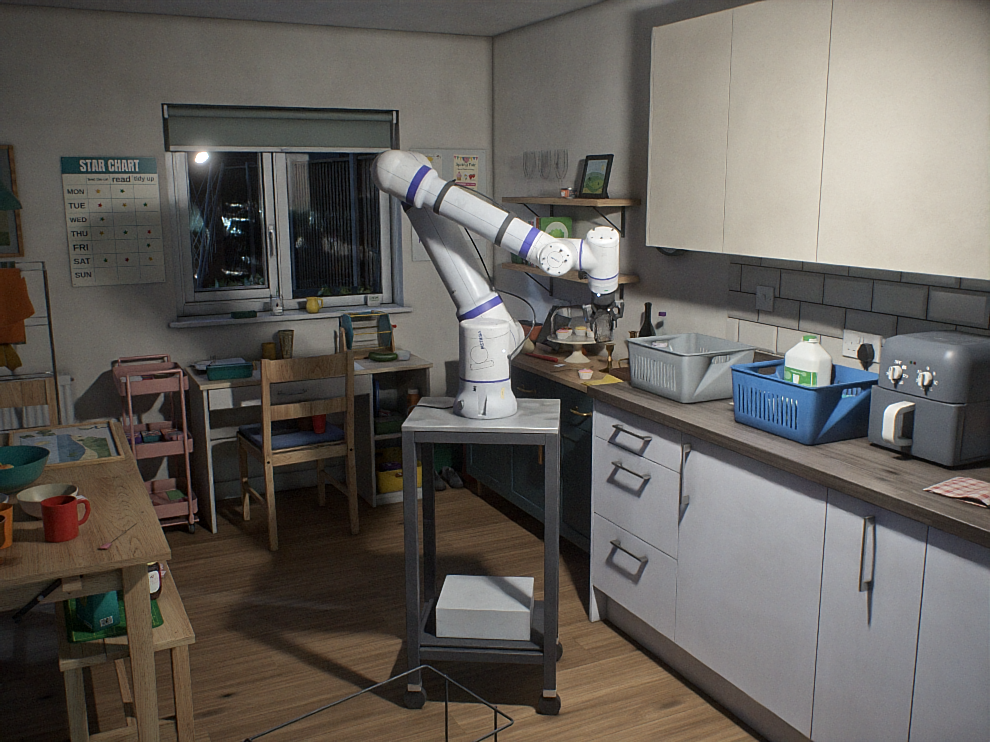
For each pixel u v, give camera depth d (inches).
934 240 89.35
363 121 194.49
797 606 98.85
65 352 175.13
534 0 160.58
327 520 180.58
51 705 117.18
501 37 197.27
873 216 95.56
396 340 203.90
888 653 88.37
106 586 91.16
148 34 171.82
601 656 128.46
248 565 159.61
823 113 100.25
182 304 189.71
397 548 166.62
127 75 171.49
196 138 180.75
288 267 197.83
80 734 98.34
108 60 169.70
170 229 186.15
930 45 87.80
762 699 105.29
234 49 178.81
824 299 122.51
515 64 192.84
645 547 123.67
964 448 92.44
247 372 173.44
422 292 204.60
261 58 181.26
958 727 82.07
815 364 108.50
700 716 113.98
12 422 169.53
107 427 134.02
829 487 91.98
